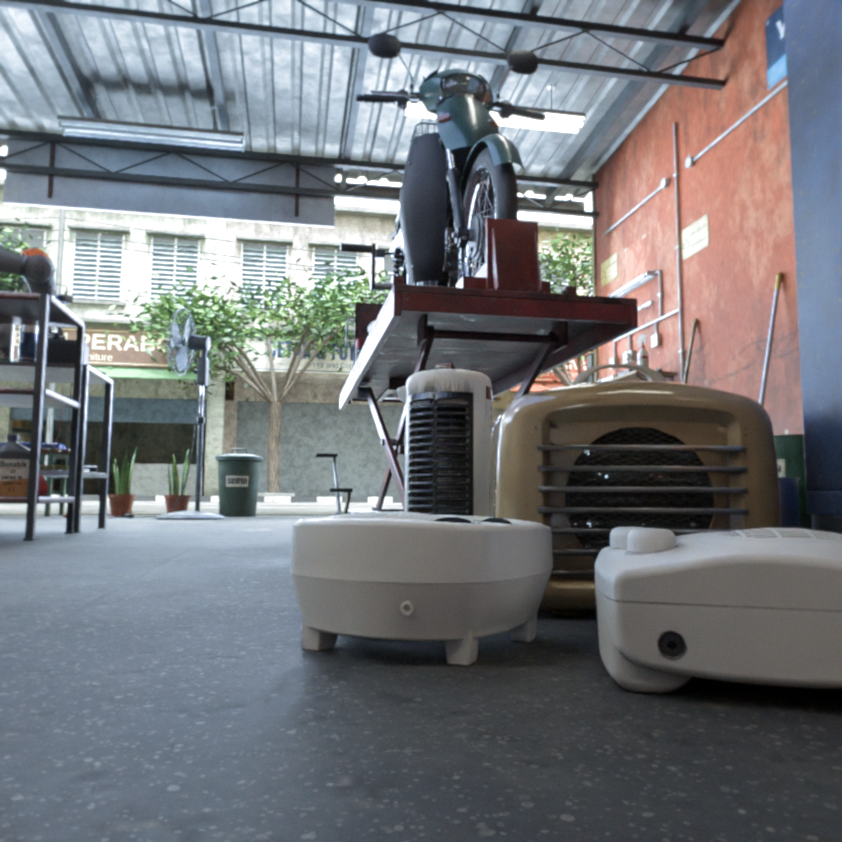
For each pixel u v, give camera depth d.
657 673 0.546
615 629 0.543
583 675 0.607
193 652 0.685
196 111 5.223
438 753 0.420
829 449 0.881
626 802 0.354
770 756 0.419
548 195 6.401
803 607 0.507
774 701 0.533
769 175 3.866
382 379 3.273
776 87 3.827
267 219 5.601
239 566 1.516
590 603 0.877
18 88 4.995
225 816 0.336
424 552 0.631
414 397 1.106
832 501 0.874
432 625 0.632
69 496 2.744
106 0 4.135
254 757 0.412
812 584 0.507
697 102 4.586
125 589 1.136
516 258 1.990
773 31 3.859
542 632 0.799
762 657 0.510
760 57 3.967
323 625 0.669
